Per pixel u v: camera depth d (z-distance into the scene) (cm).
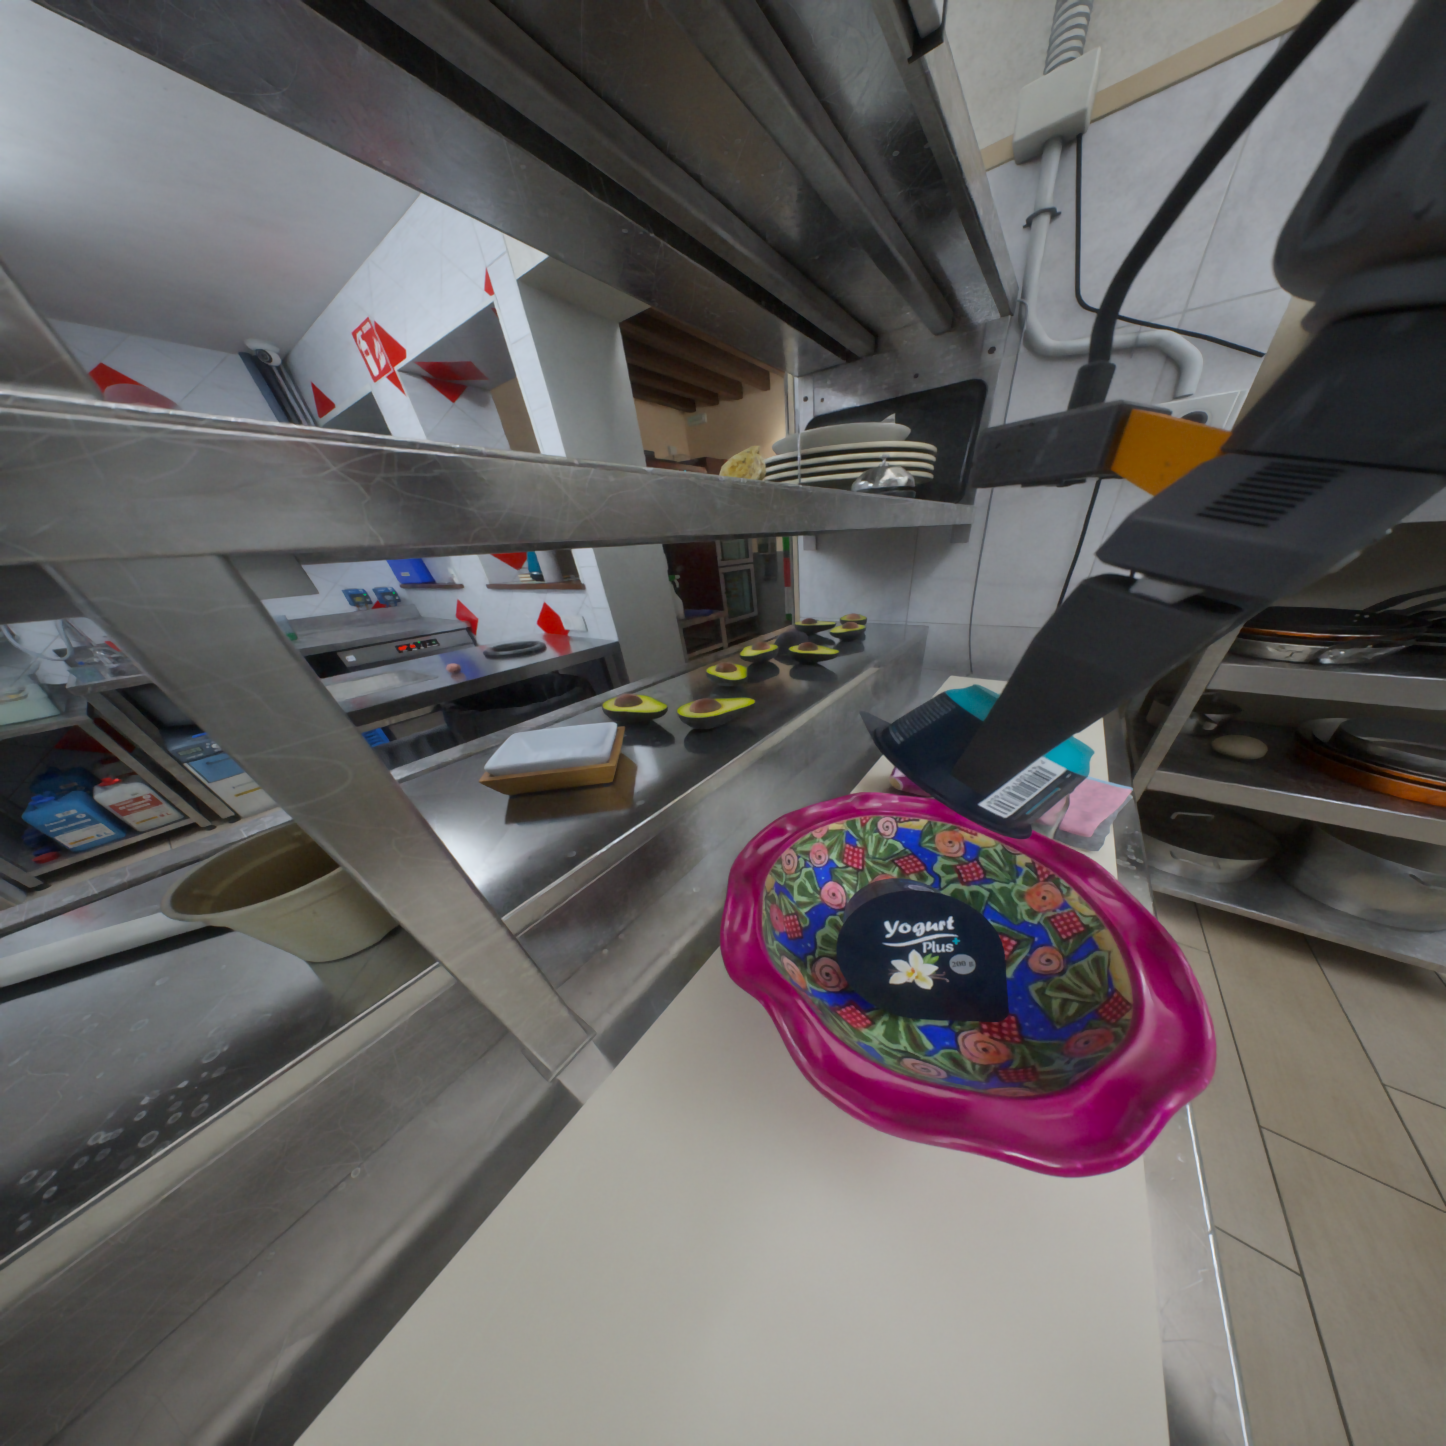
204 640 11.5
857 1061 20.5
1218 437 11.4
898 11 26.2
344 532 12.9
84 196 111.9
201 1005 23.1
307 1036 21.2
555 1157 23.9
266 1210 21.0
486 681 136.0
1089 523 78.5
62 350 9.0
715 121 37.1
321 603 241.3
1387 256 7.9
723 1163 23.2
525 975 23.6
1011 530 85.4
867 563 104.3
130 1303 17.8
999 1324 18.0
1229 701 117.4
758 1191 22.1
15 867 149.4
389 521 13.6
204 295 154.3
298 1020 22.0
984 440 14.8
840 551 106.4
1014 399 75.4
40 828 152.4
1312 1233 63.9
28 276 139.1
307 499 12.1
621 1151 23.9
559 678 183.1
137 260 135.4
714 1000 31.5
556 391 131.6
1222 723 106.9
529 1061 28.4
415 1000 24.1
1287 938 107.7
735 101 35.6
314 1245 21.4
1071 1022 24.6
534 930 29.9
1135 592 10.2
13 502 8.8
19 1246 15.1
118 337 173.1
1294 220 8.7
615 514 20.1
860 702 75.8
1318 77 48.3
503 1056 29.0
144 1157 17.2
